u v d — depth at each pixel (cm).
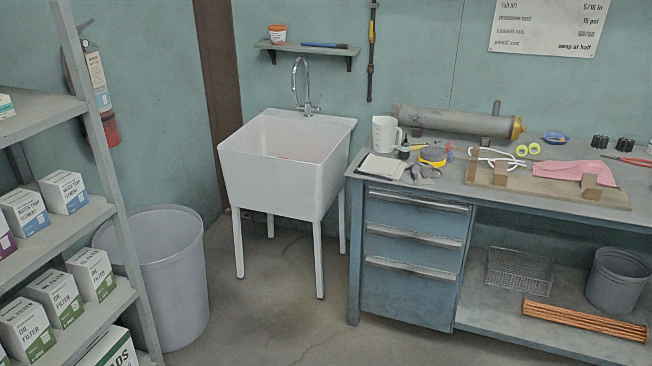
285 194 224.1
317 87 256.2
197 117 279.4
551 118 222.2
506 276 242.8
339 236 301.4
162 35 238.3
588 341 206.4
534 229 252.3
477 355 221.4
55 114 134.5
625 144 206.7
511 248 262.6
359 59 240.5
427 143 213.8
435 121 216.0
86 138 197.3
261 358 220.1
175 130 261.2
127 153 228.2
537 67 213.8
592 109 214.4
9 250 138.1
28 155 178.5
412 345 226.5
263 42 248.1
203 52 272.7
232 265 279.2
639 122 210.5
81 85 141.3
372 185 193.9
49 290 156.9
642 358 198.8
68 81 178.7
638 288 211.3
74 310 167.8
